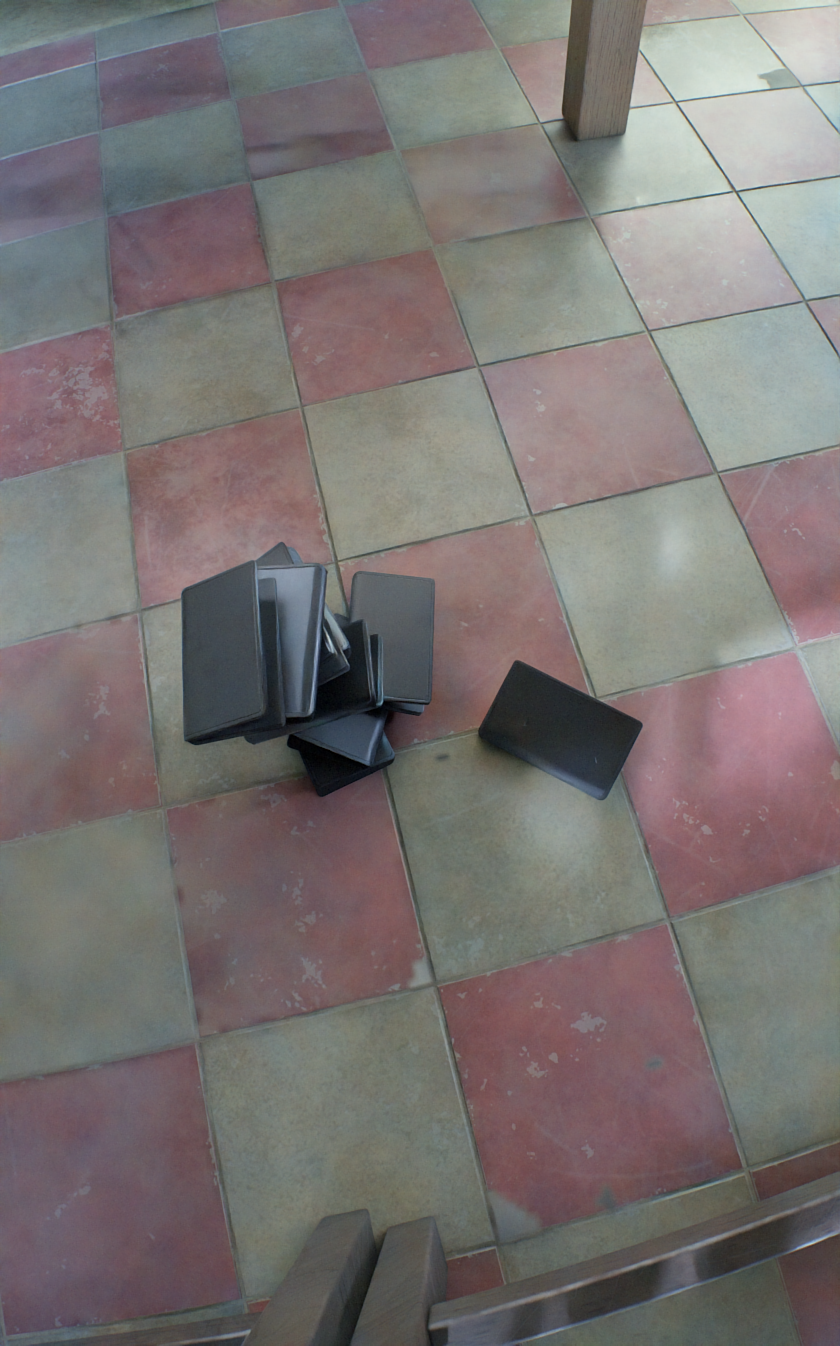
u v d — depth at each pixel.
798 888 0.673
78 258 1.015
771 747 0.722
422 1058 0.639
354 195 1.029
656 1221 0.582
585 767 0.706
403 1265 0.487
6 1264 0.586
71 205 1.059
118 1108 0.632
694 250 0.963
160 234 1.022
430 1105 0.624
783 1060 0.621
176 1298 0.575
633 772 0.720
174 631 0.798
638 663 0.760
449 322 0.934
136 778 0.742
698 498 0.826
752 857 0.686
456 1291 0.570
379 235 0.997
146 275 0.993
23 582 0.829
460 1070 0.634
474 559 0.811
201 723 0.587
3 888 0.707
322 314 0.949
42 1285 0.580
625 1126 0.610
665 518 0.818
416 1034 0.646
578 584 0.795
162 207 1.043
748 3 1.182
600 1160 0.602
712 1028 0.635
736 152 1.034
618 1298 0.401
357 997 0.660
